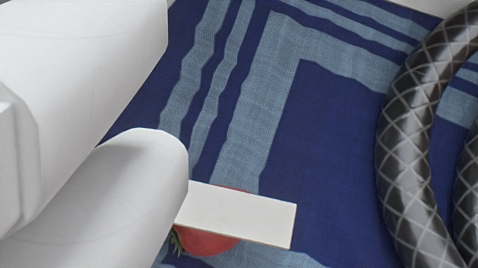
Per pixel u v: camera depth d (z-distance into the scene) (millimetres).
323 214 346
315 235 341
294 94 363
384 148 353
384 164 350
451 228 363
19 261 72
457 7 409
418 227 335
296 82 366
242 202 308
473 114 389
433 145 375
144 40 79
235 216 305
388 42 390
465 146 369
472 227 349
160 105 342
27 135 60
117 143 94
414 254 332
